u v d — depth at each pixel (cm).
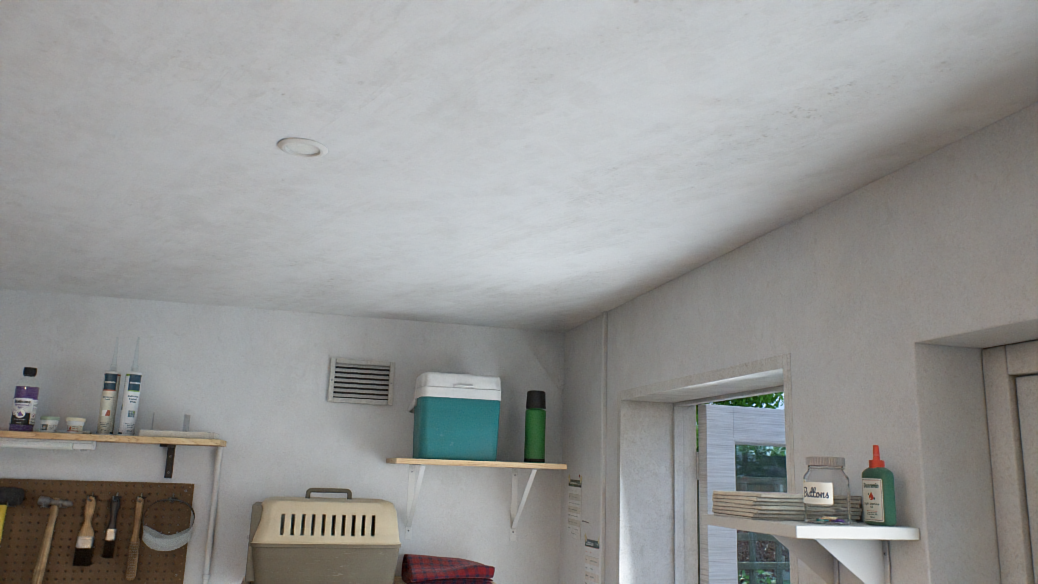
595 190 165.9
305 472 298.8
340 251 220.0
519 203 175.6
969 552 136.9
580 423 306.6
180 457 288.9
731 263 206.2
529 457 298.2
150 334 294.2
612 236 197.6
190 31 109.7
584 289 255.6
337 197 175.7
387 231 199.8
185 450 289.8
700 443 271.9
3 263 247.1
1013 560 135.0
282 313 307.6
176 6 103.7
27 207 190.3
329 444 302.8
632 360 263.1
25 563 268.4
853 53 109.6
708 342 214.4
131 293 285.6
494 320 313.7
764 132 135.5
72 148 152.8
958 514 137.7
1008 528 136.5
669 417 273.1
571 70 116.8
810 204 170.0
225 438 294.0
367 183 166.4
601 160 149.9
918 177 144.2
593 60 113.7
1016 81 115.6
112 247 223.9
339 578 264.4
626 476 265.2
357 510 270.5
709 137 138.2
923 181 142.9
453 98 126.9
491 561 309.8
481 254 218.2
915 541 137.5
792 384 176.0
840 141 138.0
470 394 288.3
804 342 173.0
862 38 105.8
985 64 111.3
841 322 161.6
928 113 126.5
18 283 275.3
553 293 262.8
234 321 302.5
